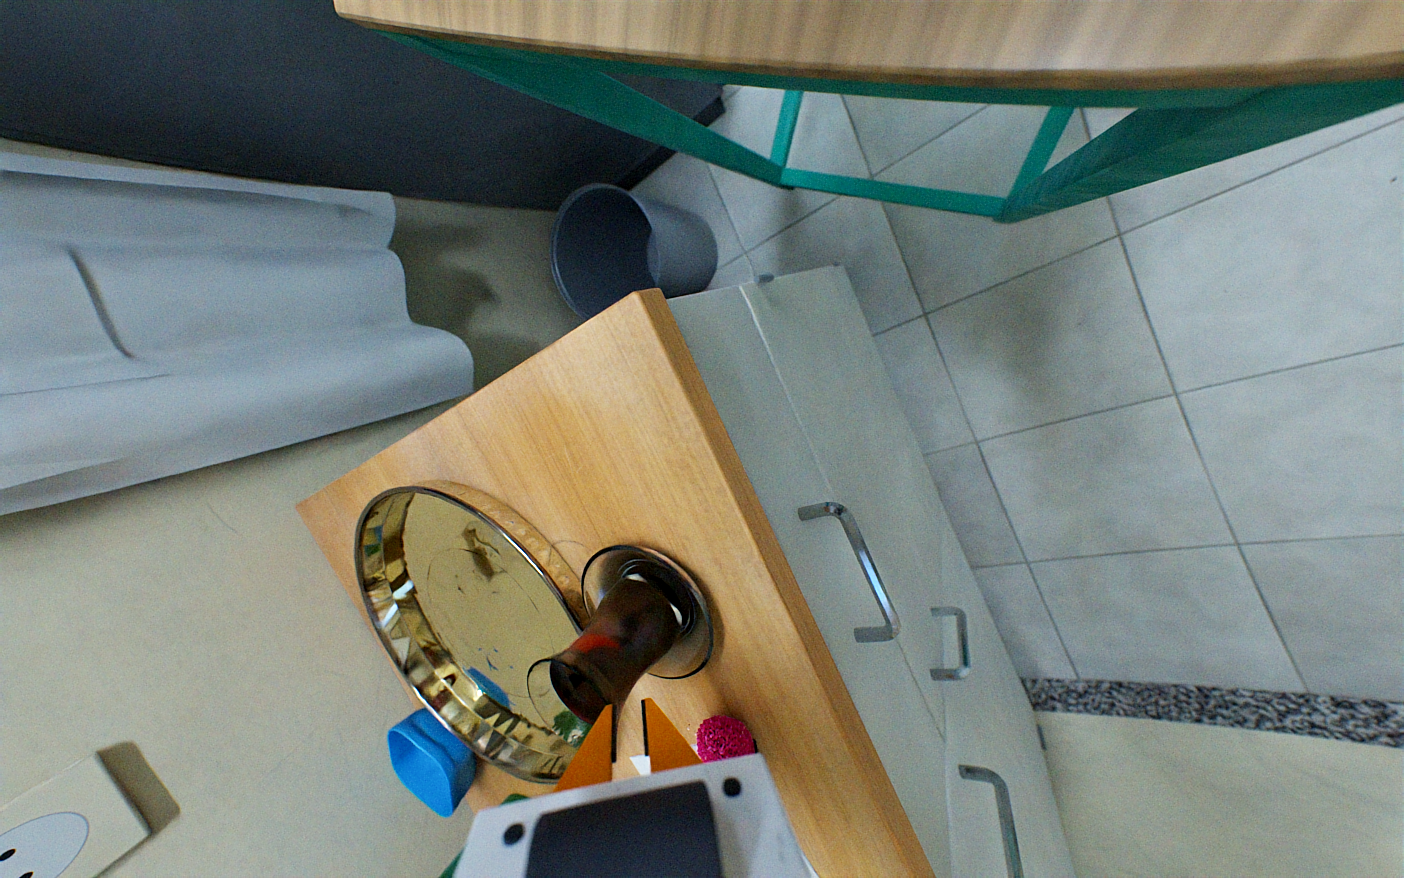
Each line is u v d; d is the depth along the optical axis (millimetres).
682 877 116
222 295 508
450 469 397
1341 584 872
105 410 422
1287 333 795
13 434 391
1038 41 154
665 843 121
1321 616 897
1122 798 890
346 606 574
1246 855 789
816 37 178
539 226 1059
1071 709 1053
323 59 527
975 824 504
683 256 954
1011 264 904
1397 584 848
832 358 645
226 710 483
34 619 425
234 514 524
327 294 586
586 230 1010
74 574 443
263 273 536
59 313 430
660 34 201
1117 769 930
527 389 325
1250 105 167
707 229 1106
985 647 869
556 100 389
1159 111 243
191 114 531
